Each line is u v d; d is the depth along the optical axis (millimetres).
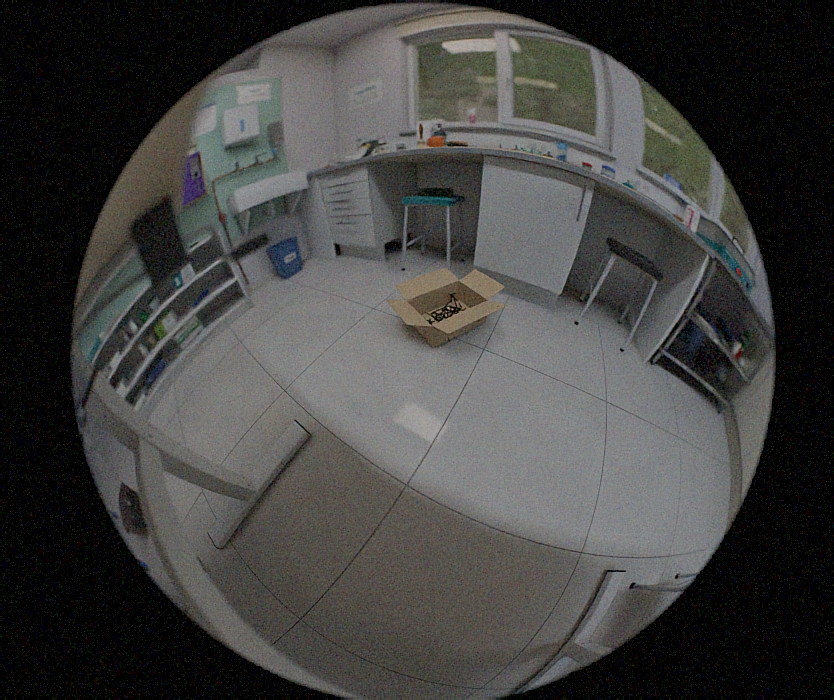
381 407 681
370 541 397
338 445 586
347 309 1065
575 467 497
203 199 597
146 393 510
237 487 345
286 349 875
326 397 705
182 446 231
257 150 707
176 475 175
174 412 575
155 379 604
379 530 421
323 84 604
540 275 892
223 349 893
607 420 588
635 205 498
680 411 519
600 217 816
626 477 423
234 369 791
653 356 793
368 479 520
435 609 256
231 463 490
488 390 717
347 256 1598
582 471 483
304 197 1241
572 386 707
